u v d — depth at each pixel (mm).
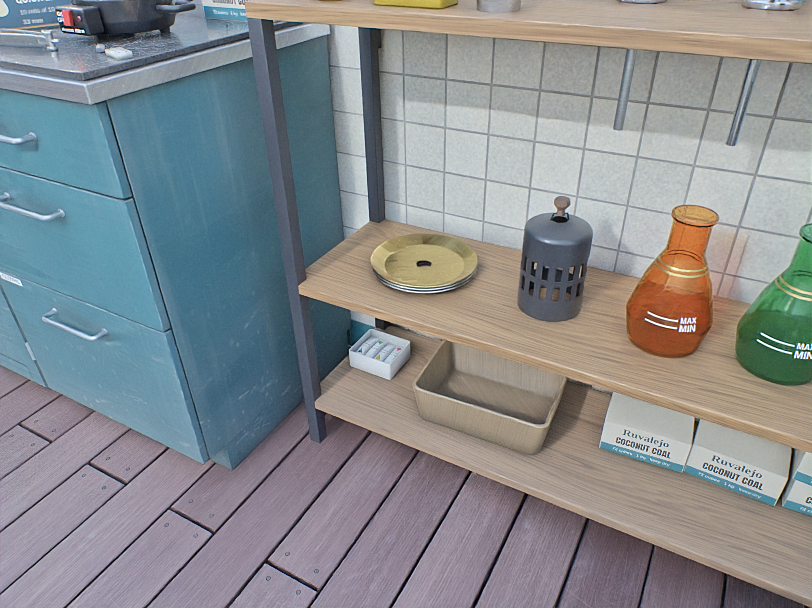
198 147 1077
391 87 1313
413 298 1185
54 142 986
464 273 1225
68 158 990
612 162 1162
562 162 1211
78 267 1154
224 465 1429
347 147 1451
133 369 1256
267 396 1464
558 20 758
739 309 1134
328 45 1337
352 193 1518
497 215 1344
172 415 1275
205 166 1103
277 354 1455
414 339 1603
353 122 1407
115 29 1047
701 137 1067
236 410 1371
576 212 1249
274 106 1033
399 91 1308
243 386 1371
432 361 1375
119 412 1401
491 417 1240
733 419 902
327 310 1604
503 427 1243
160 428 1336
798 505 1129
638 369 996
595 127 1145
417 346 1578
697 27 703
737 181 1072
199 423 1275
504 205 1323
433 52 1227
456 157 1321
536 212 1294
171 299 1114
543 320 1114
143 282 1068
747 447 1165
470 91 1230
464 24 802
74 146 965
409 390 1437
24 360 1519
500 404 1381
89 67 889
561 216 1072
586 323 1106
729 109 1022
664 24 723
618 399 1281
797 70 950
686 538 1095
